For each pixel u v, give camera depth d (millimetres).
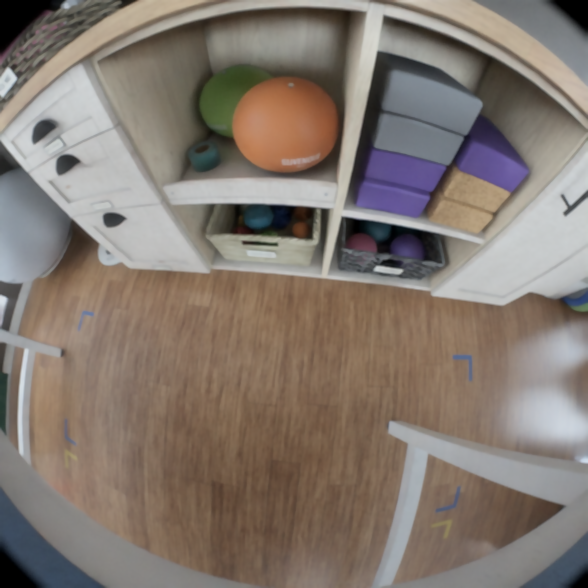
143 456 610
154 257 703
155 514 518
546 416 649
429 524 528
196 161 445
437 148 290
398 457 648
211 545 491
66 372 690
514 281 581
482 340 796
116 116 219
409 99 219
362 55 163
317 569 465
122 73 168
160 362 746
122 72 167
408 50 308
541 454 577
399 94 216
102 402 667
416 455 465
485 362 763
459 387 731
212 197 447
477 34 82
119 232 550
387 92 220
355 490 606
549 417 644
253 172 476
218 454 643
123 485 547
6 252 415
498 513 495
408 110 237
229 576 427
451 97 193
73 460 540
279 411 707
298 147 345
